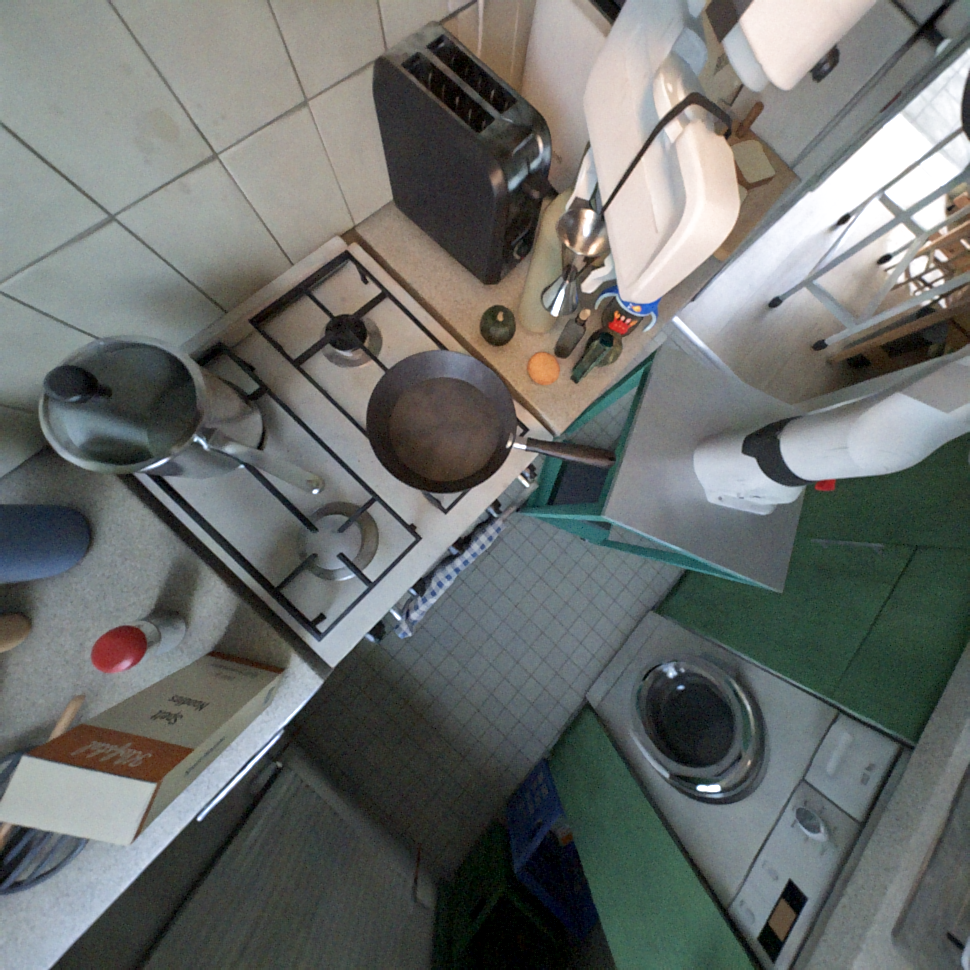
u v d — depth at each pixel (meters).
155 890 0.674
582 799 0.951
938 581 0.700
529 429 0.451
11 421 0.350
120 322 0.359
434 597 0.562
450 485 0.404
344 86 0.354
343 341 0.446
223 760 0.378
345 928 0.794
